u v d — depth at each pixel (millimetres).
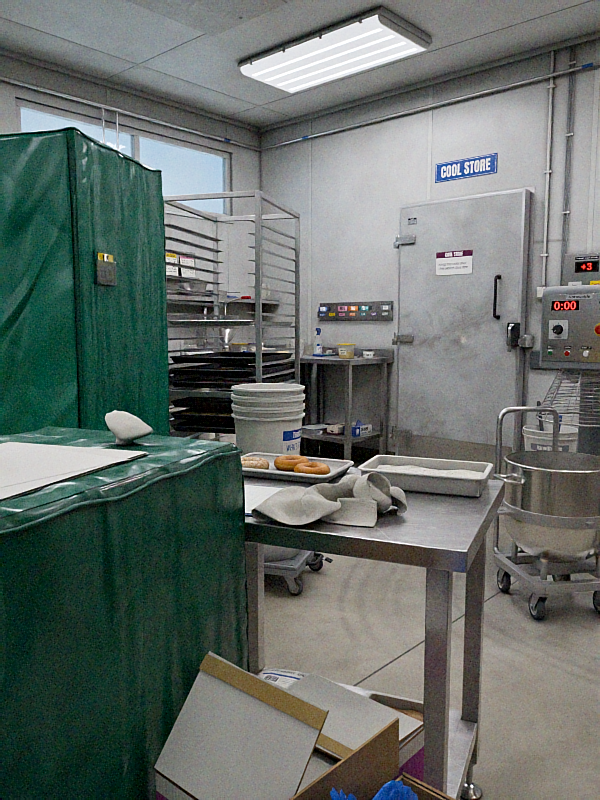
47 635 774
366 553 1159
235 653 1198
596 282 4251
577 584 2566
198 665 1084
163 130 5481
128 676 913
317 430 5459
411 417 5281
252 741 849
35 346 2242
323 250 5870
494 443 4819
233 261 6149
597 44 4228
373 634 2493
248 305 6329
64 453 1066
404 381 5298
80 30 4192
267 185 6264
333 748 931
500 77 4672
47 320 2209
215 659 951
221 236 6021
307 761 797
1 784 726
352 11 3935
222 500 1144
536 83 4507
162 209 2764
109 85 5059
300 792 784
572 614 2669
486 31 4198
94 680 852
